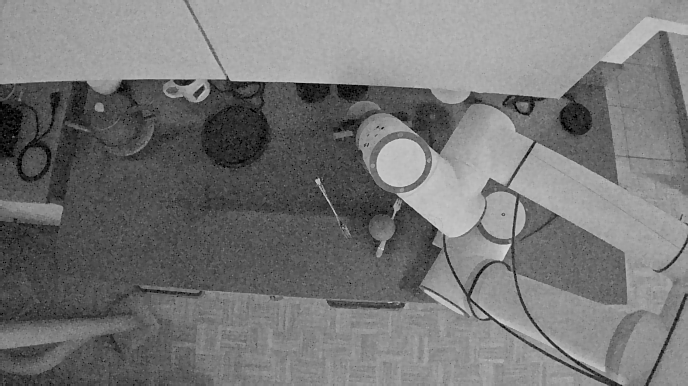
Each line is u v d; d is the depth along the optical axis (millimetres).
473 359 1769
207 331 1806
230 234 986
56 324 1227
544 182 517
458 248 766
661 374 408
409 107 1062
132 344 1757
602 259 964
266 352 1784
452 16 372
